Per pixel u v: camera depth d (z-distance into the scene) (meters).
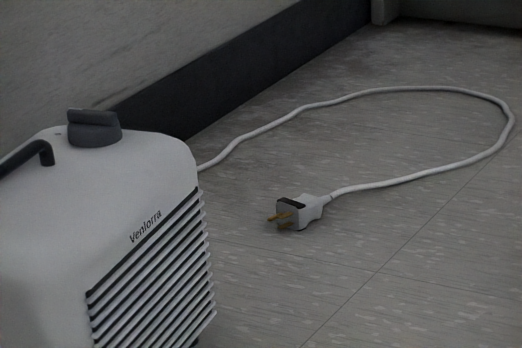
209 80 1.430
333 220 1.227
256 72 1.519
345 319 1.063
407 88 1.520
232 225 1.228
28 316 0.813
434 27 1.732
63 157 0.910
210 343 1.039
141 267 0.886
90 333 0.836
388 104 1.489
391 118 1.450
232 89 1.479
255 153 1.380
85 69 1.236
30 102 1.176
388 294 1.096
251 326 1.060
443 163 1.333
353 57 1.640
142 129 1.337
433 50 1.649
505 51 1.633
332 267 1.144
